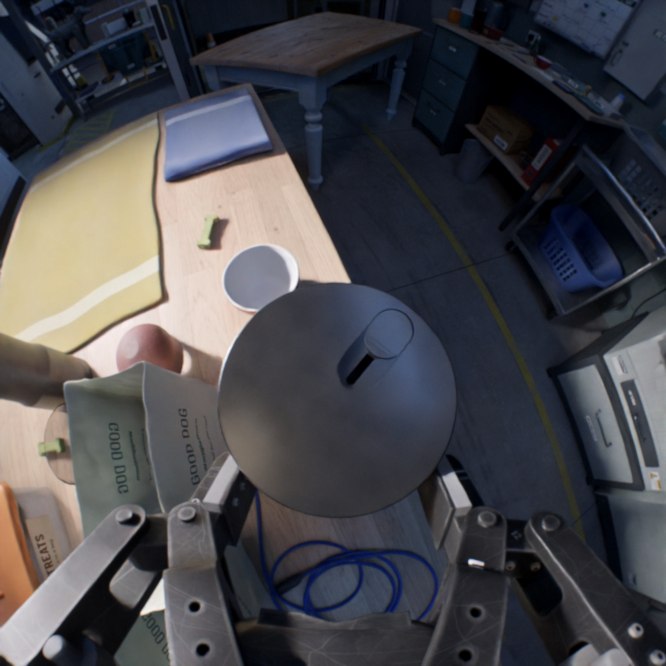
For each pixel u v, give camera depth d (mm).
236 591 185
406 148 1702
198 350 315
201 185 408
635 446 729
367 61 1033
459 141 1591
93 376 298
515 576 51
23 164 1876
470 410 1127
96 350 310
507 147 1305
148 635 120
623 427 770
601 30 519
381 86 2078
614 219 1034
